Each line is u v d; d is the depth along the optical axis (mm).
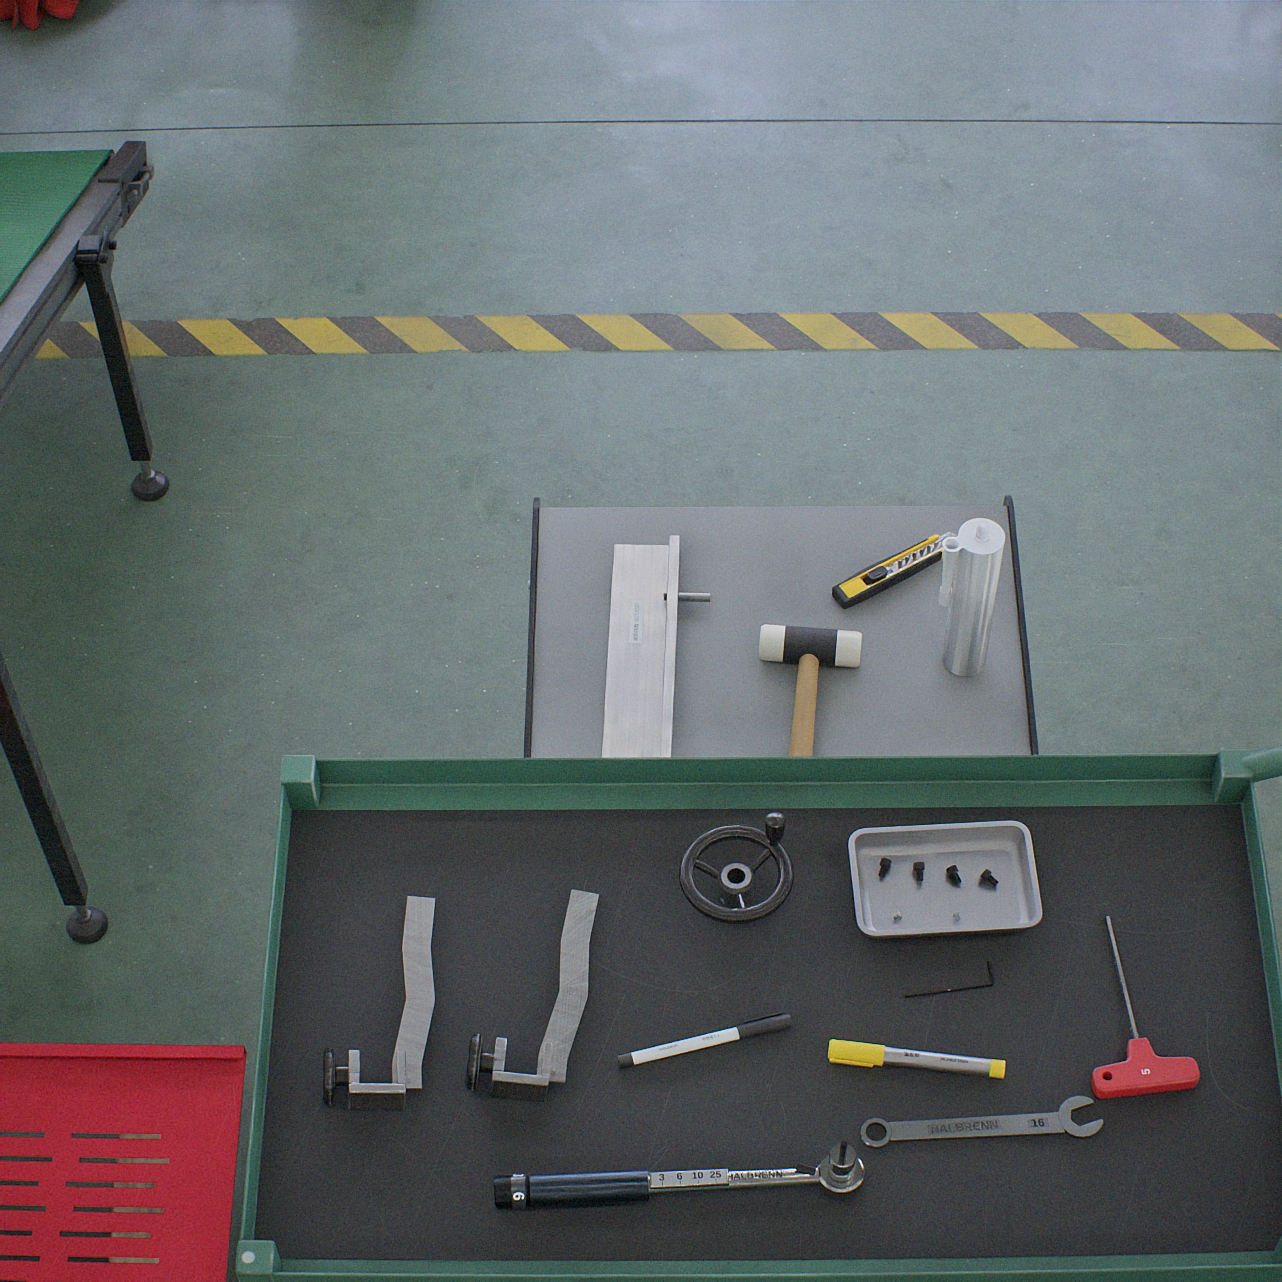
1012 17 4218
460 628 3503
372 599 3533
